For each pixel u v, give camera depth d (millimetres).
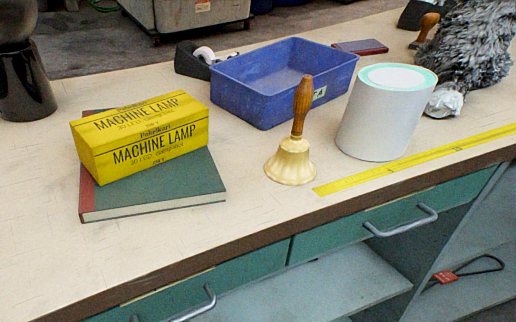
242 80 835
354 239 709
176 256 475
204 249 484
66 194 572
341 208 564
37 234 510
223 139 687
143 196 533
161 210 538
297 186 579
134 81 884
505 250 1539
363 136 604
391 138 593
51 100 753
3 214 541
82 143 538
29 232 513
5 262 476
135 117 569
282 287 1001
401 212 719
